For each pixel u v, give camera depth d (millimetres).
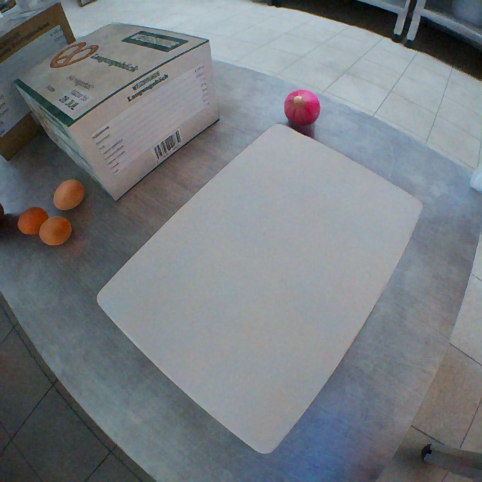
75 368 309
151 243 364
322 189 389
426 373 284
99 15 1642
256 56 1052
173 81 362
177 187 428
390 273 327
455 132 812
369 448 253
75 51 394
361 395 282
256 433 256
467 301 547
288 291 325
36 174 473
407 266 349
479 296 549
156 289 334
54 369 308
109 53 365
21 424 466
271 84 547
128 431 275
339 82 941
